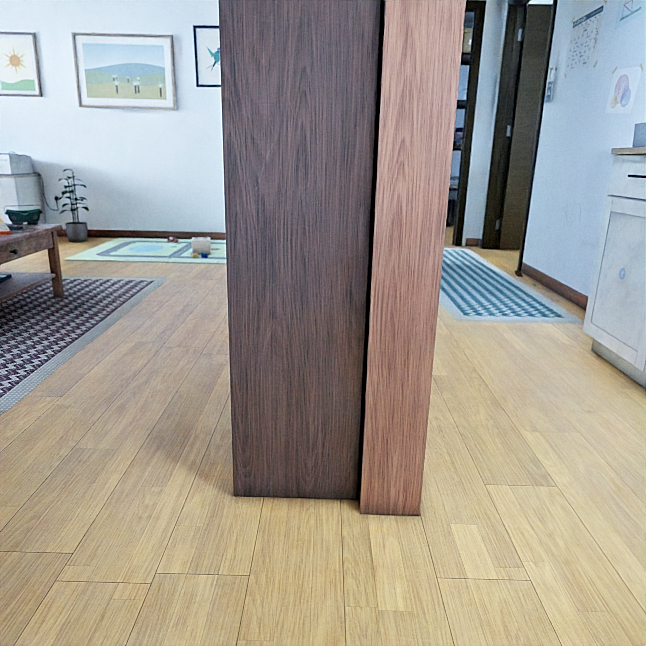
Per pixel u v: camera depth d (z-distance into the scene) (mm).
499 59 4832
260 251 1160
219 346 2393
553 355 2375
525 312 3028
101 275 3714
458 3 963
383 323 1144
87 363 2168
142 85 4924
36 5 4754
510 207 5007
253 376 1247
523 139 4828
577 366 2254
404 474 1253
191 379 2037
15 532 1202
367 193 1120
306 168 1107
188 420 1724
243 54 1045
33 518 1249
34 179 5072
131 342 2419
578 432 1703
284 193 1123
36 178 5107
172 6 4742
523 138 4825
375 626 982
